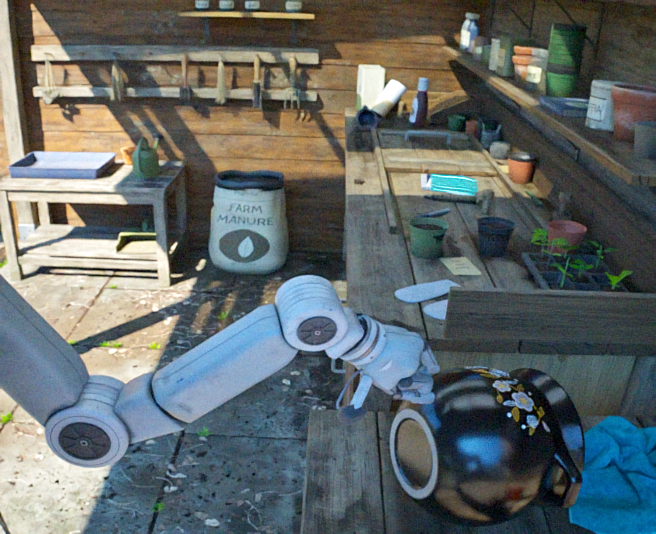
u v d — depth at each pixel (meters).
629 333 1.249
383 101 3.129
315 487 1.008
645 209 1.495
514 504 0.833
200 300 3.242
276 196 3.390
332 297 0.723
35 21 3.255
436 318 1.325
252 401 2.497
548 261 1.459
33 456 2.130
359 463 1.064
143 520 1.908
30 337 0.707
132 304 3.174
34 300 3.162
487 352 1.272
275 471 2.143
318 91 3.431
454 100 3.207
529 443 0.828
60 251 3.343
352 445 1.106
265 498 2.024
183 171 3.539
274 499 2.022
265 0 3.216
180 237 3.577
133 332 2.927
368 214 1.889
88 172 3.179
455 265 1.568
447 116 3.124
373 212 1.907
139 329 2.945
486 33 3.207
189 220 3.766
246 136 3.545
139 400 0.739
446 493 0.839
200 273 3.527
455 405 0.855
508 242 1.627
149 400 0.741
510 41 2.198
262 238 3.413
